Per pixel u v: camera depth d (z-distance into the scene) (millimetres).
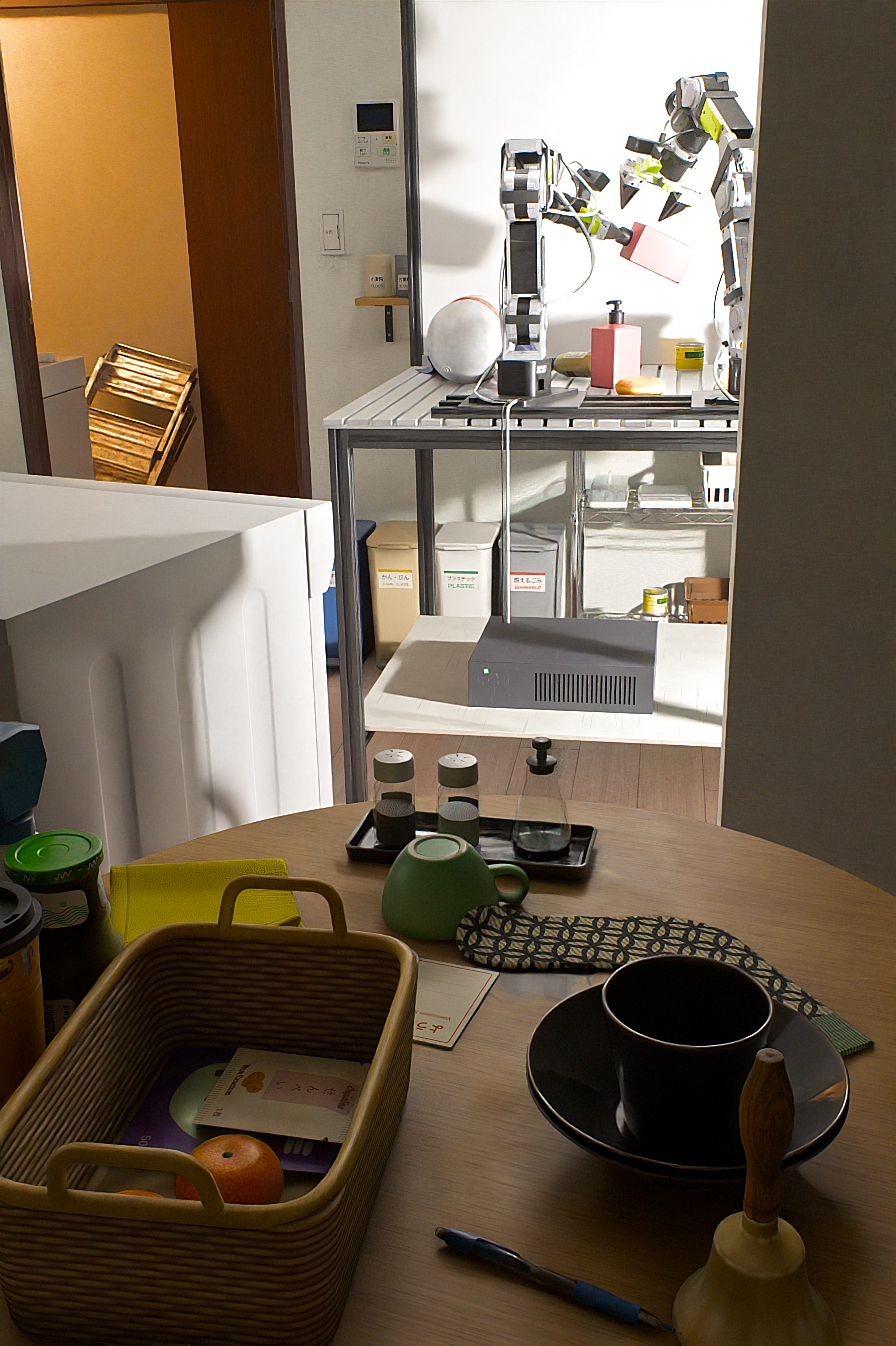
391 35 3609
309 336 3905
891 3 1483
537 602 3737
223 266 5622
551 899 1115
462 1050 919
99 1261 662
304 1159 797
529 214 2460
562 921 1071
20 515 1845
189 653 1665
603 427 2505
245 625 1768
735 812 1822
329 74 3665
